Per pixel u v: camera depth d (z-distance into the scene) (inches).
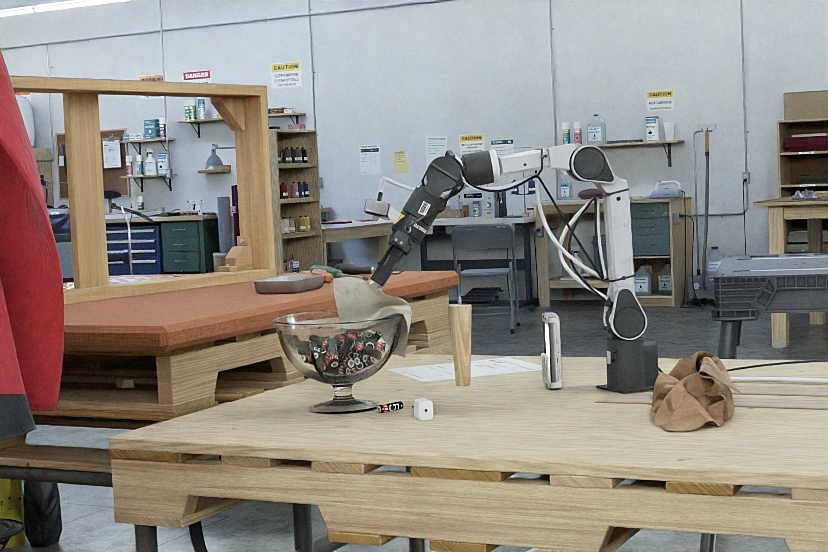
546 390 98.71
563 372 107.24
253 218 143.26
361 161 520.31
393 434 84.29
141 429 90.04
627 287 95.80
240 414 94.28
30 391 66.87
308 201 431.07
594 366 109.76
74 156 125.57
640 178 473.20
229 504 90.46
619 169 476.24
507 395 97.27
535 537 75.27
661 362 110.27
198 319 101.87
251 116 142.29
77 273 126.19
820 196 342.15
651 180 471.55
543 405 92.37
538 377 105.21
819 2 442.24
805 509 68.66
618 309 95.16
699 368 87.06
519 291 496.34
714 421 81.13
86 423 124.71
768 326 380.50
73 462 105.49
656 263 472.35
